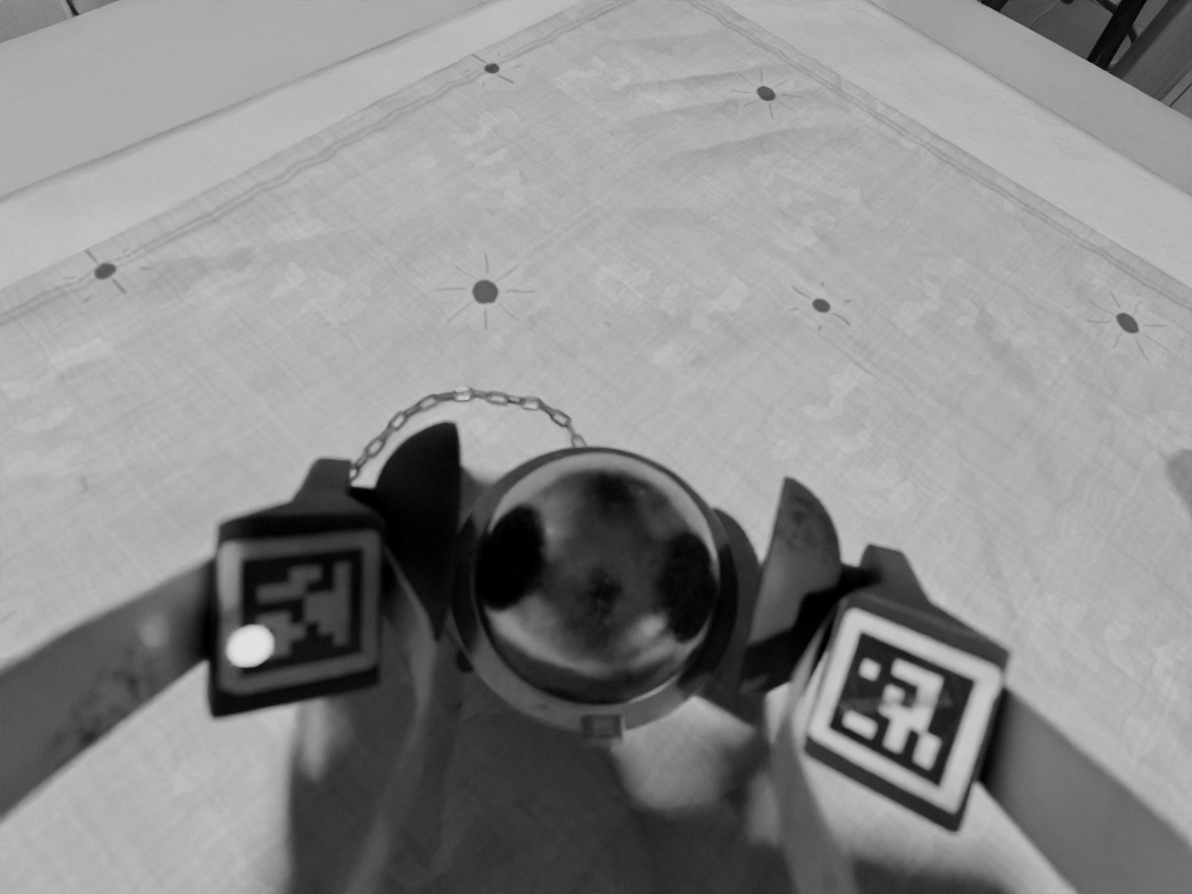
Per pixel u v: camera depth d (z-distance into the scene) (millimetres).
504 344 183
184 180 200
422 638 72
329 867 123
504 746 135
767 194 223
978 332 204
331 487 90
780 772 64
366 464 161
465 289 190
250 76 229
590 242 204
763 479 171
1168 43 385
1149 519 178
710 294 200
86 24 233
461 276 193
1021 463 182
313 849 124
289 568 76
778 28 274
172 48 230
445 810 129
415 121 222
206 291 180
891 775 79
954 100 263
